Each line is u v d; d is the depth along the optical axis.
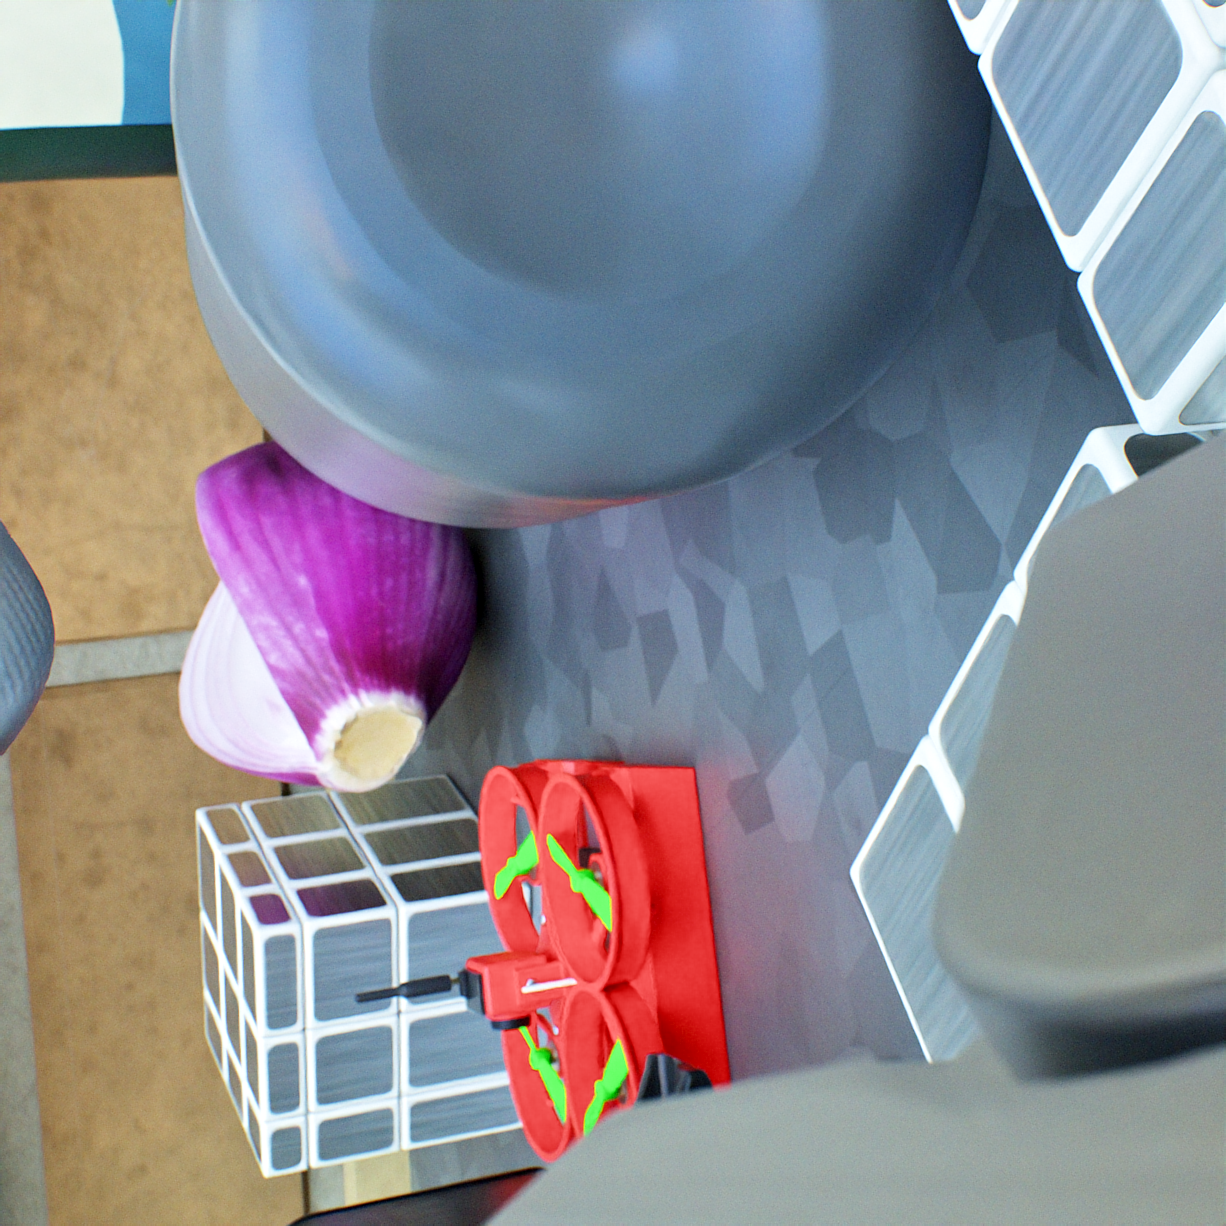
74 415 0.522
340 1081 0.470
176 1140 0.576
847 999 0.336
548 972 0.391
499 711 0.480
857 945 0.331
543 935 0.400
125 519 0.532
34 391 0.518
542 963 0.391
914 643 0.305
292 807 0.503
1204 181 0.140
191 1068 0.572
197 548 0.540
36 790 0.541
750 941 0.367
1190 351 0.143
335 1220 0.316
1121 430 0.155
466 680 0.500
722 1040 0.381
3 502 0.521
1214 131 0.139
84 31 0.378
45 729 0.538
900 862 0.188
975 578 0.288
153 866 0.556
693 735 0.381
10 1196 0.567
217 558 0.445
